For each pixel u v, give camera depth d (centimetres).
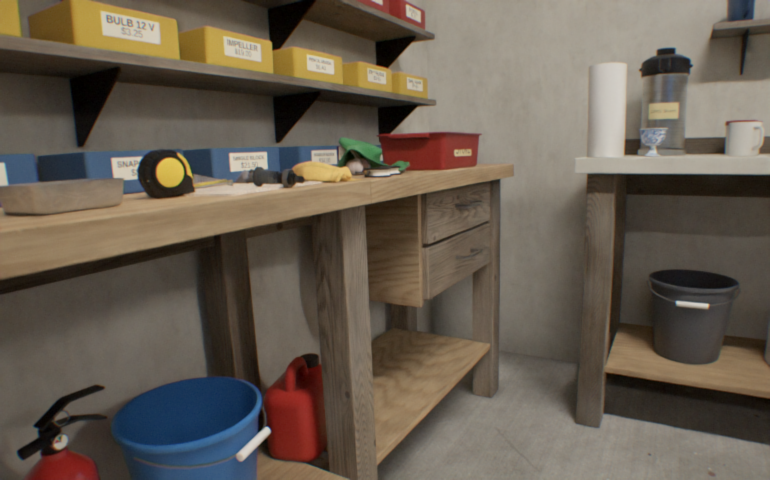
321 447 114.7
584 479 136.3
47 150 89.5
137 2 102.5
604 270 151.6
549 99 199.0
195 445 79.6
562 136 199.2
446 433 163.2
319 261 100.1
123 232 52.9
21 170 69.8
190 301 120.6
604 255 150.8
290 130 139.2
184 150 104.9
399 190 105.4
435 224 134.2
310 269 160.6
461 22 210.9
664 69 151.2
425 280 133.7
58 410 69.9
